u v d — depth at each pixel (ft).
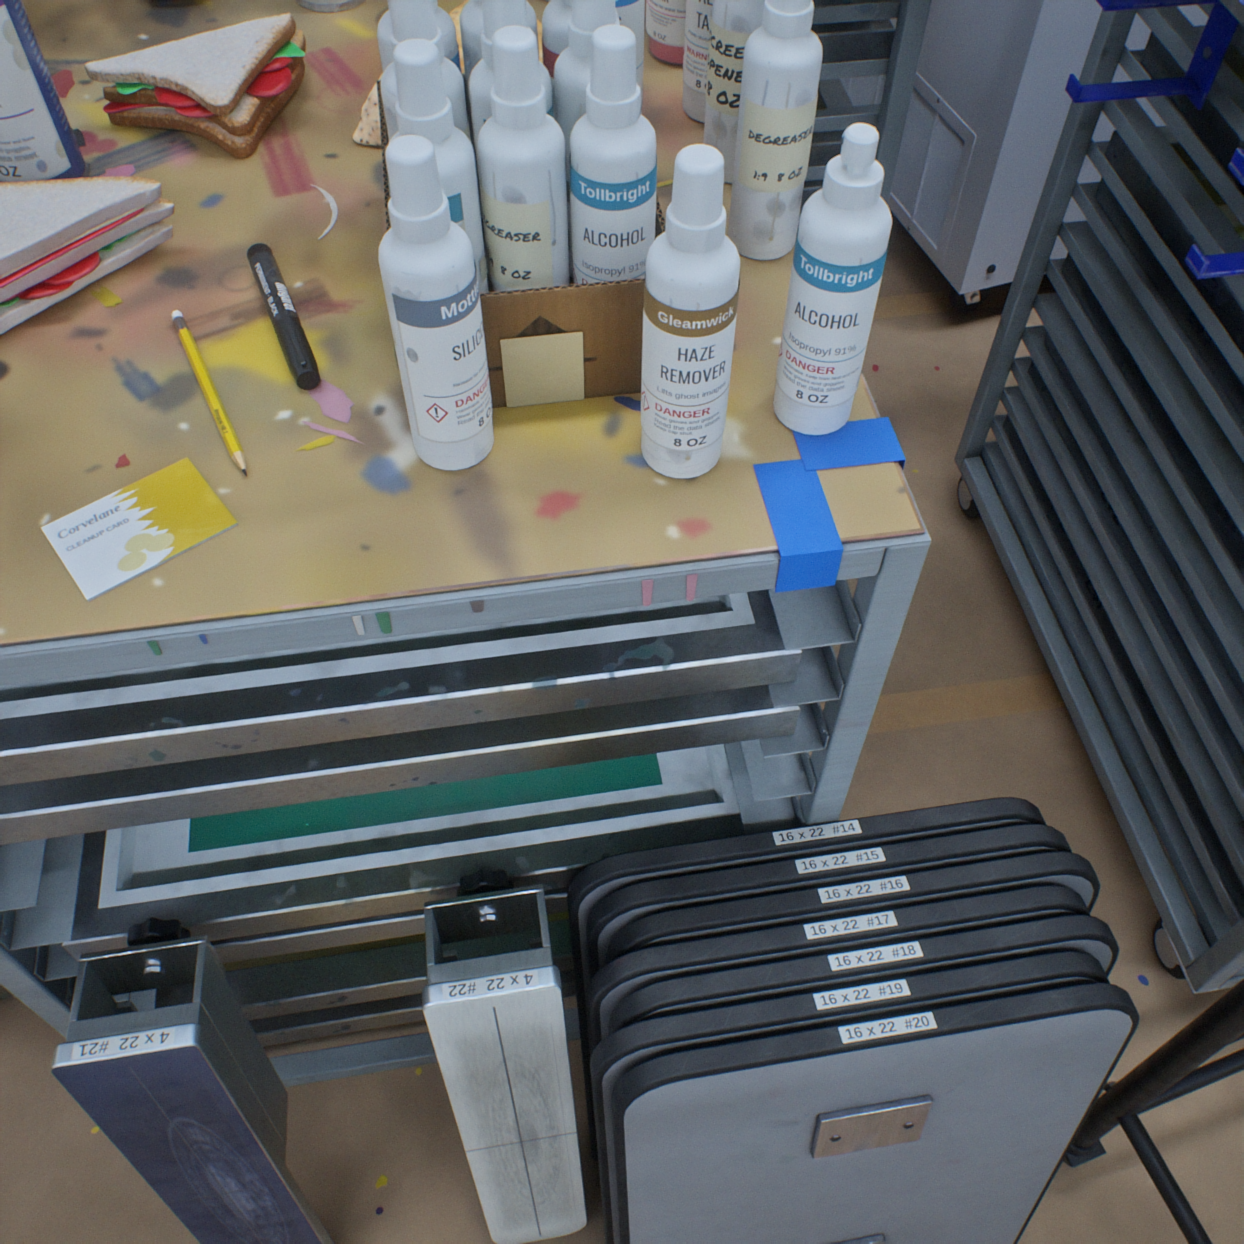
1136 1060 4.521
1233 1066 4.081
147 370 2.435
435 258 1.908
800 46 2.306
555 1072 3.162
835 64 4.552
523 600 2.140
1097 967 2.923
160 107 2.918
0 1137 4.307
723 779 3.362
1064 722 5.417
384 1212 4.176
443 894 3.195
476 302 2.022
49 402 2.376
